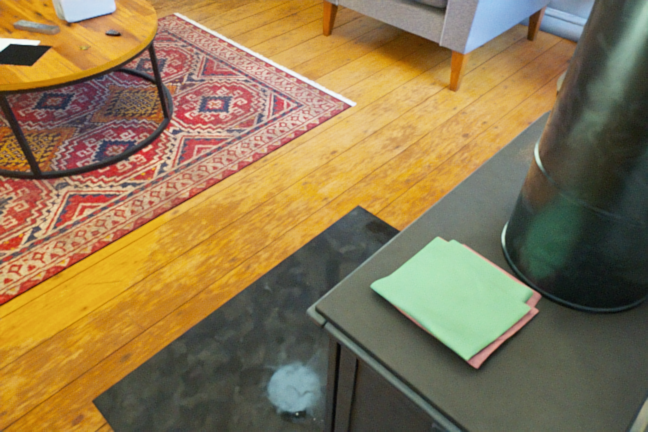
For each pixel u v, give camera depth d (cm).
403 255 66.9
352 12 293.2
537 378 54.6
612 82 45.4
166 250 158.5
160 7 293.0
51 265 152.6
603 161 49.0
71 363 130.3
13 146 194.5
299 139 202.5
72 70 161.4
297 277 149.2
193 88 228.0
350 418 76.3
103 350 133.0
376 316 59.9
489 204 74.4
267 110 216.1
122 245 159.7
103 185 179.2
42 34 179.0
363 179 185.1
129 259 155.6
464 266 64.6
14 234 161.5
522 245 62.4
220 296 146.1
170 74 236.6
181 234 163.6
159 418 118.5
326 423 85.4
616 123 46.4
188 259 156.0
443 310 59.5
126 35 180.0
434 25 219.2
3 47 171.2
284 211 172.2
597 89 46.9
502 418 51.3
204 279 150.5
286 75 238.0
